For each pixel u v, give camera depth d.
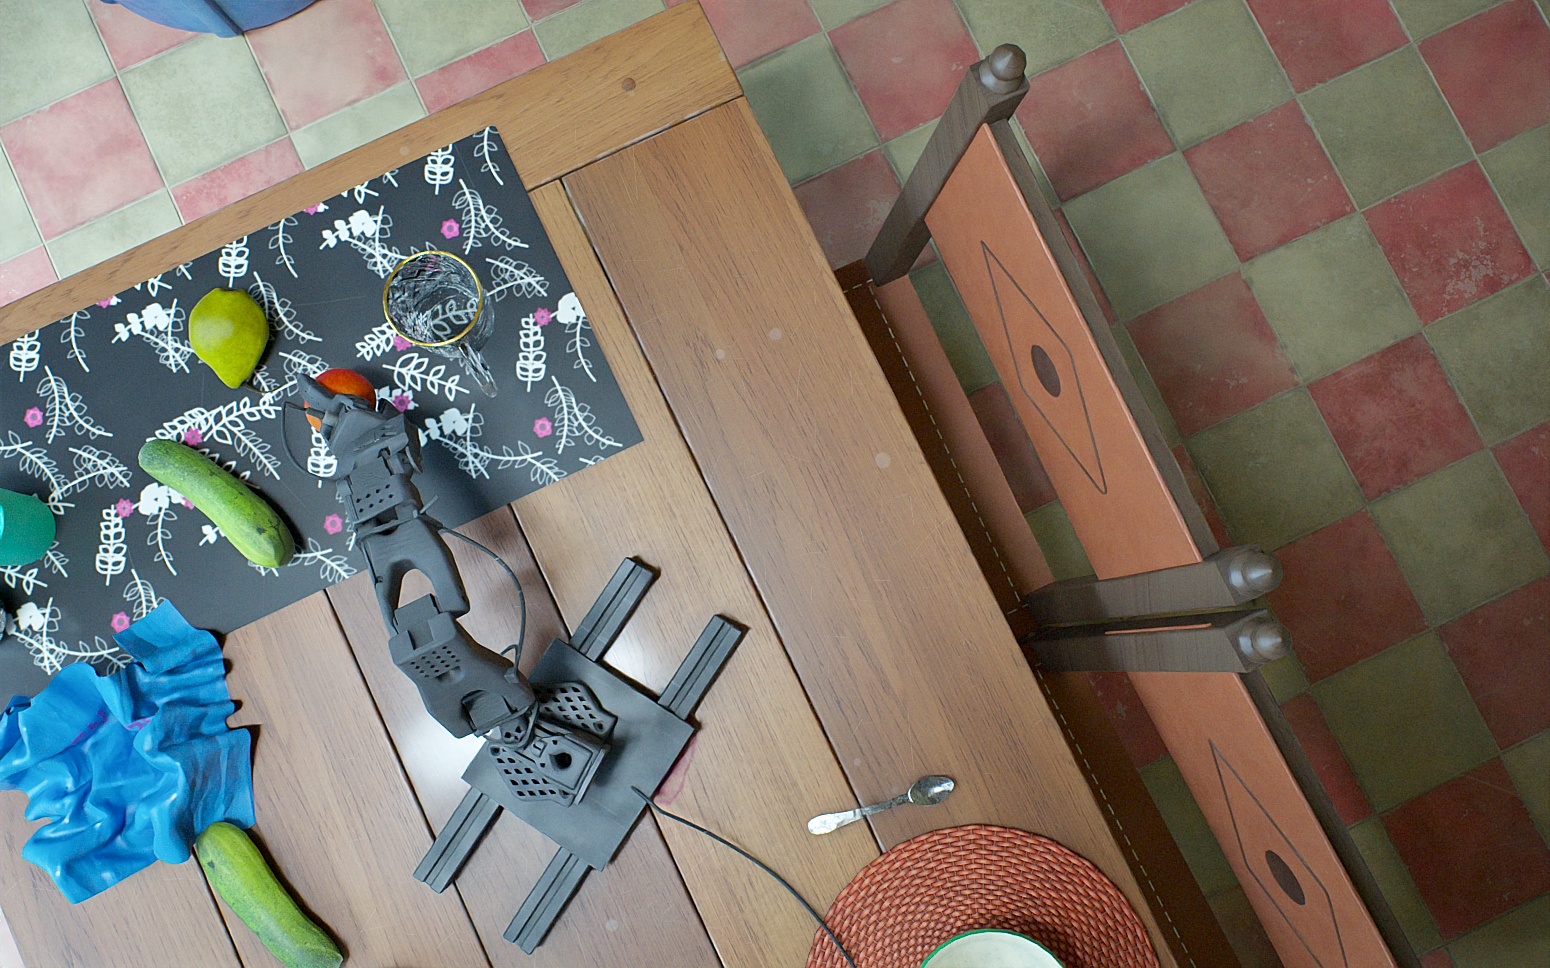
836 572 1.255
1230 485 2.027
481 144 1.299
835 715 1.240
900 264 1.524
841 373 1.276
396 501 1.048
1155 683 1.244
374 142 1.301
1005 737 1.238
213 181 2.080
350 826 1.230
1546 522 2.021
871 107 2.093
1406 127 2.089
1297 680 1.995
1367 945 1.069
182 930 1.219
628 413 1.270
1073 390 1.174
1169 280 2.062
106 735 1.232
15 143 2.086
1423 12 2.110
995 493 1.570
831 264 2.065
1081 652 1.386
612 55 1.311
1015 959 1.196
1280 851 1.149
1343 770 1.980
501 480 1.263
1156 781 1.979
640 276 1.286
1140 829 1.528
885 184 2.079
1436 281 2.062
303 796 1.233
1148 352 2.050
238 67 2.100
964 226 1.257
